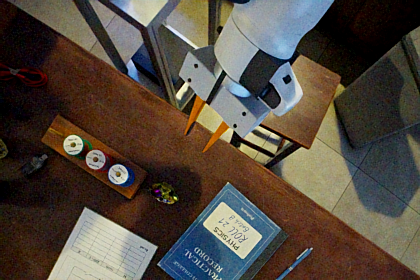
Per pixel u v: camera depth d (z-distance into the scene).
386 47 1.360
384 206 1.619
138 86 0.628
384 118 1.227
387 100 1.165
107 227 0.630
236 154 0.651
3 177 0.610
